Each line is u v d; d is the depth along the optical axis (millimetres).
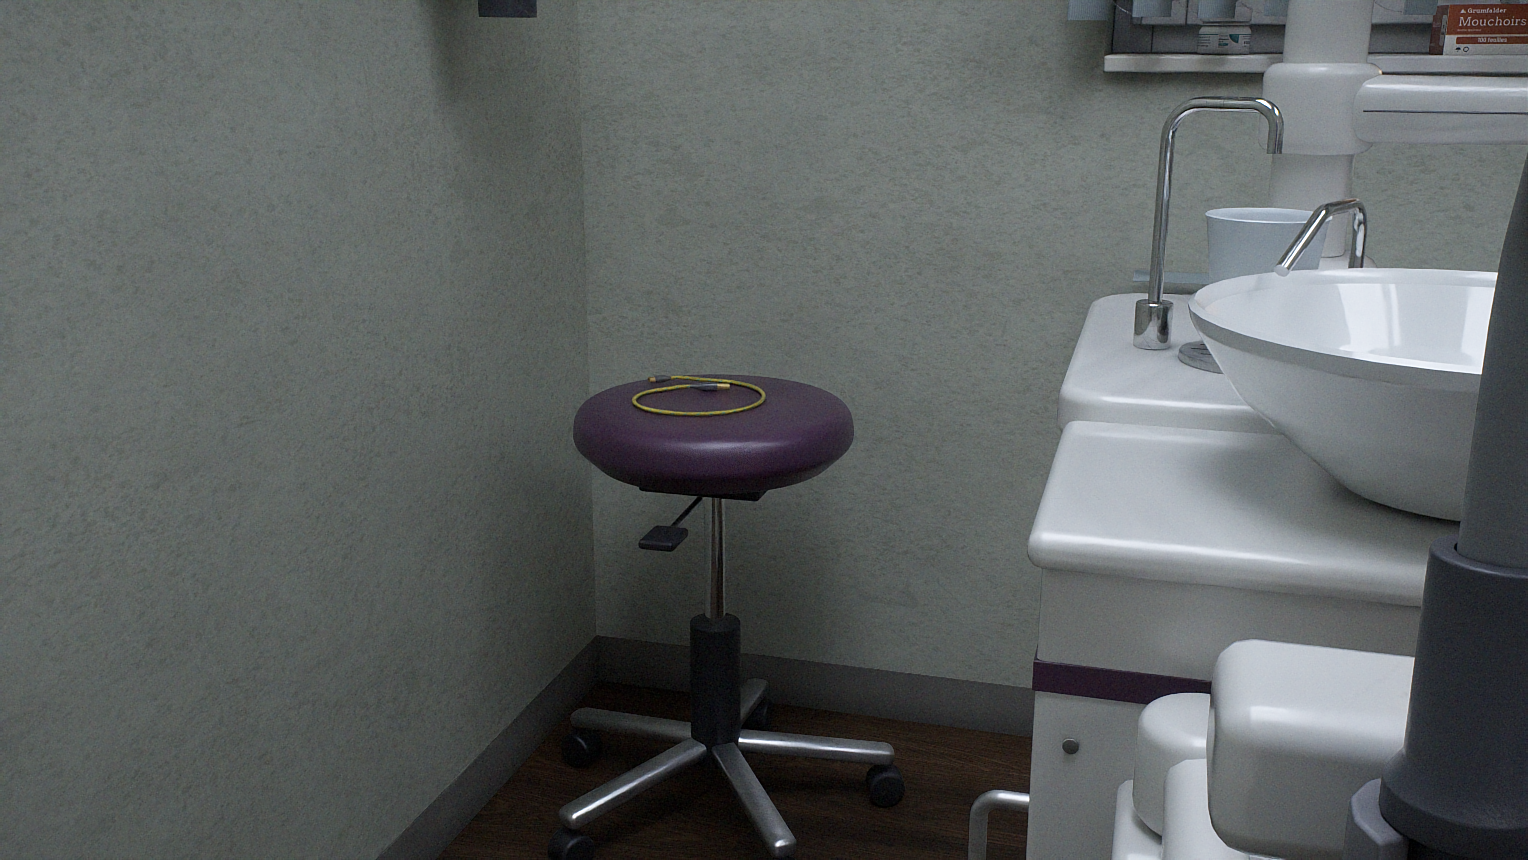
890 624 2209
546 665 2168
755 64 2046
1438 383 559
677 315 2176
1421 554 609
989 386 2072
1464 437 573
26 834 1176
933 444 2117
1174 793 572
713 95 2074
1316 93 962
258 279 1412
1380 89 953
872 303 2088
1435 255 1868
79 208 1177
